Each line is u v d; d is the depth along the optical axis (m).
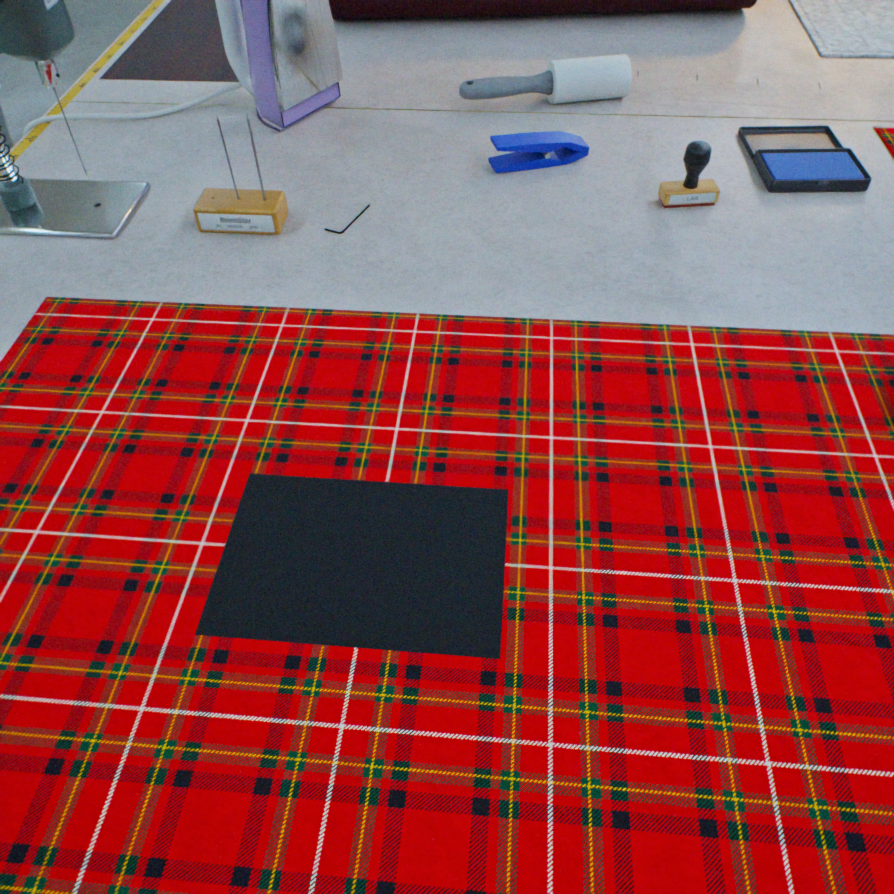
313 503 0.600
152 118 1.052
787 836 0.436
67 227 0.861
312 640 0.522
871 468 0.614
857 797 0.449
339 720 0.486
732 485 0.605
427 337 0.731
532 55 1.167
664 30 1.221
